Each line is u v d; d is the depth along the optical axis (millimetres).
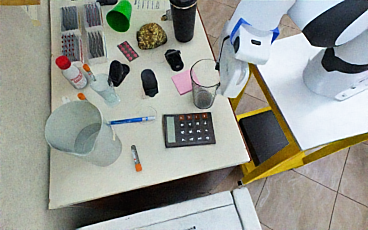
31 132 622
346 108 723
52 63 794
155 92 724
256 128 1289
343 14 363
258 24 414
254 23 414
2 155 511
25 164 572
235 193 657
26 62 678
